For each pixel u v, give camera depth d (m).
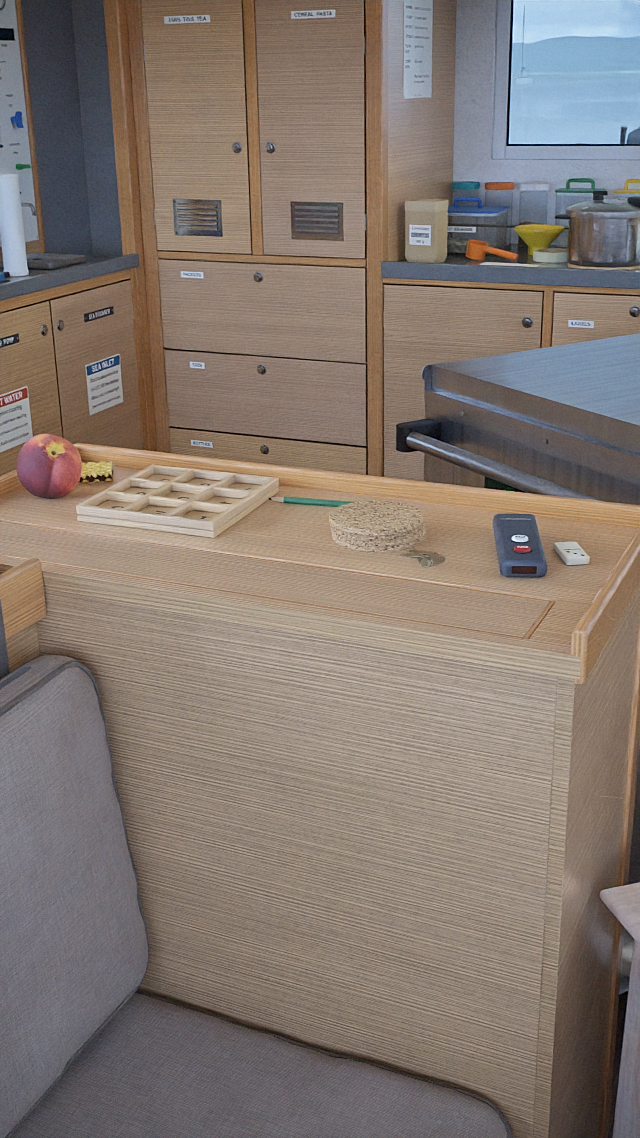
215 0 3.211
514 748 1.120
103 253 4.248
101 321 3.407
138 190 3.485
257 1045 1.312
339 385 3.436
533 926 1.177
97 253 4.258
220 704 1.240
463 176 3.664
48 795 1.173
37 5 3.838
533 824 1.139
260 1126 1.209
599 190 3.441
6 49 3.360
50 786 1.175
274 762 1.237
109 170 4.132
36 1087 1.184
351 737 1.189
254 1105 1.234
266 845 1.278
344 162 3.216
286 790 1.243
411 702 1.148
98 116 4.081
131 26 3.328
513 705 1.106
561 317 3.124
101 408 3.460
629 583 1.212
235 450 3.643
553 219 3.601
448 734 1.143
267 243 3.380
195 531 1.361
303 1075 1.276
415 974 1.256
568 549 1.279
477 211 3.393
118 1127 1.210
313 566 1.274
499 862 1.168
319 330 3.404
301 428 3.529
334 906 1.269
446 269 3.189
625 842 1.457
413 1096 1.242
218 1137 1.199
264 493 1.461
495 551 1.302
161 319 3.599
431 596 1.195
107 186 4.155
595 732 1.198
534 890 1.163
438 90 3.470
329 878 1.259
